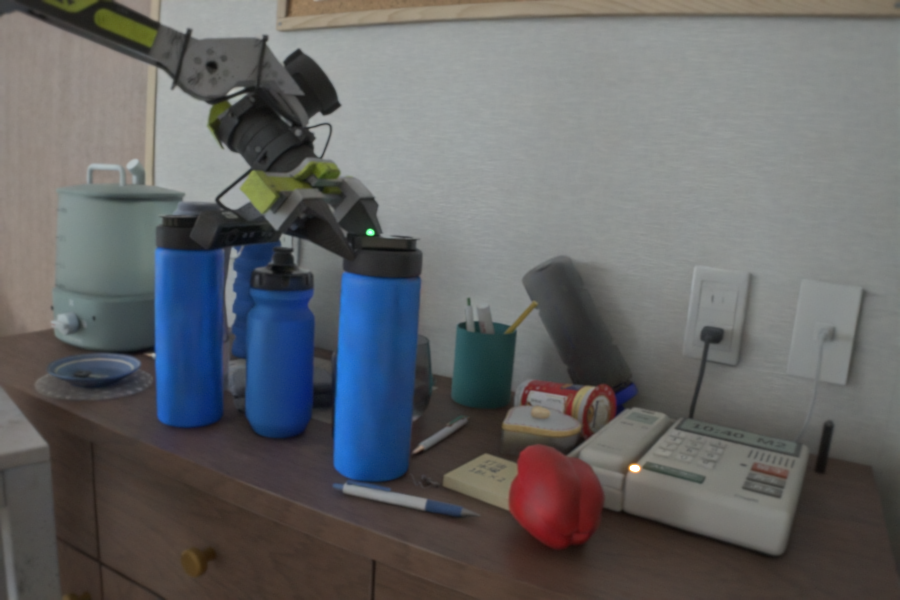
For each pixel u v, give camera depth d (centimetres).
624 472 62.8
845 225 76.2
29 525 58.2
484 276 99.3
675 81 83.4
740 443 68.9
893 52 71.4
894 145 72.6
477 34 95.2
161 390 74.1
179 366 72.9
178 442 70.6
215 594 68.7
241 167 119.1
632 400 91.1
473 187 98.4
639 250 88.3
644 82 85.3
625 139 87.4
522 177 94.7
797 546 57.1
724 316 83.6
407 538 55.6
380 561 56.4
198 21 120.4
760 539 54.8
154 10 125.2
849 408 78.2
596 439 67.0
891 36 71.3
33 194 155.1
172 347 72.5
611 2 84.1
